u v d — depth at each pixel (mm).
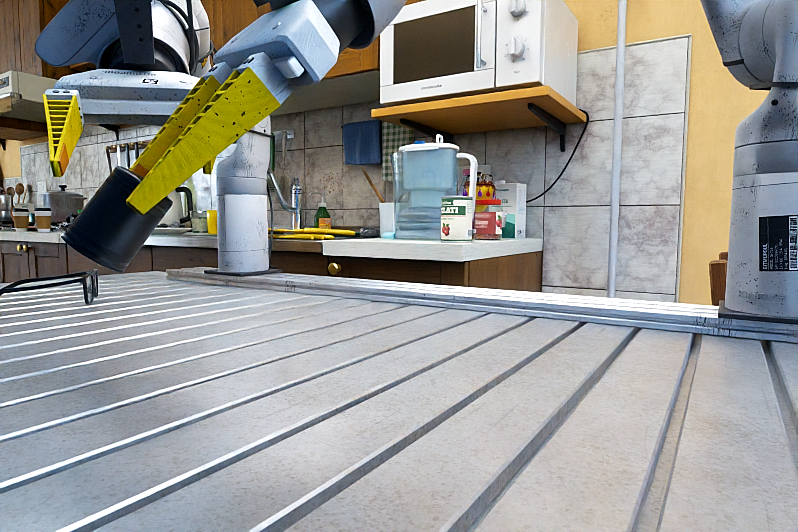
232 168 928
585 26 1526
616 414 316
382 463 268
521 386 371
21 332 545
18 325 578
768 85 499
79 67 2703
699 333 551
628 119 1476
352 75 1598
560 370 412
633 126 1470
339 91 1793
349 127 1938
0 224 2652
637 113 1462
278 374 398
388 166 1851
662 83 1423
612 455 260
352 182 2018
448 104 1353
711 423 302
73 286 934
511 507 212
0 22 2845
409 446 270
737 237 540
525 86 1280
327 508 211
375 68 1528
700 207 1404
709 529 196
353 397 347
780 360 443
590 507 212
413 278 1239
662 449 294
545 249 1633
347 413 317
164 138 310
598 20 1505
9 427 290
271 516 204
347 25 319
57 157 303
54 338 518
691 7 1378
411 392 357
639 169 1471
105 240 271
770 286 511
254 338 521
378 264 1290
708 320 544
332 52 283
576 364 430
